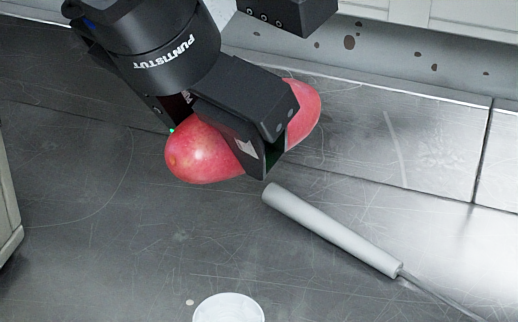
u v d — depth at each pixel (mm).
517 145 728
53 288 711
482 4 632
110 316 691
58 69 841
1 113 875
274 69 760
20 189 795
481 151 744
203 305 672
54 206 780
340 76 747
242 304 674
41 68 848
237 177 806
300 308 696
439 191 783
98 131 854
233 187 797
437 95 728
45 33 819
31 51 839
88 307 697
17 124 862
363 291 708
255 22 760
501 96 727
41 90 865
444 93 730
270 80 484
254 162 542
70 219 768
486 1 630
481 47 706
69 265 729
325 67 757
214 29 499
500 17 634
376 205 779
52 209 777
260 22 759
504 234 753
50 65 841
